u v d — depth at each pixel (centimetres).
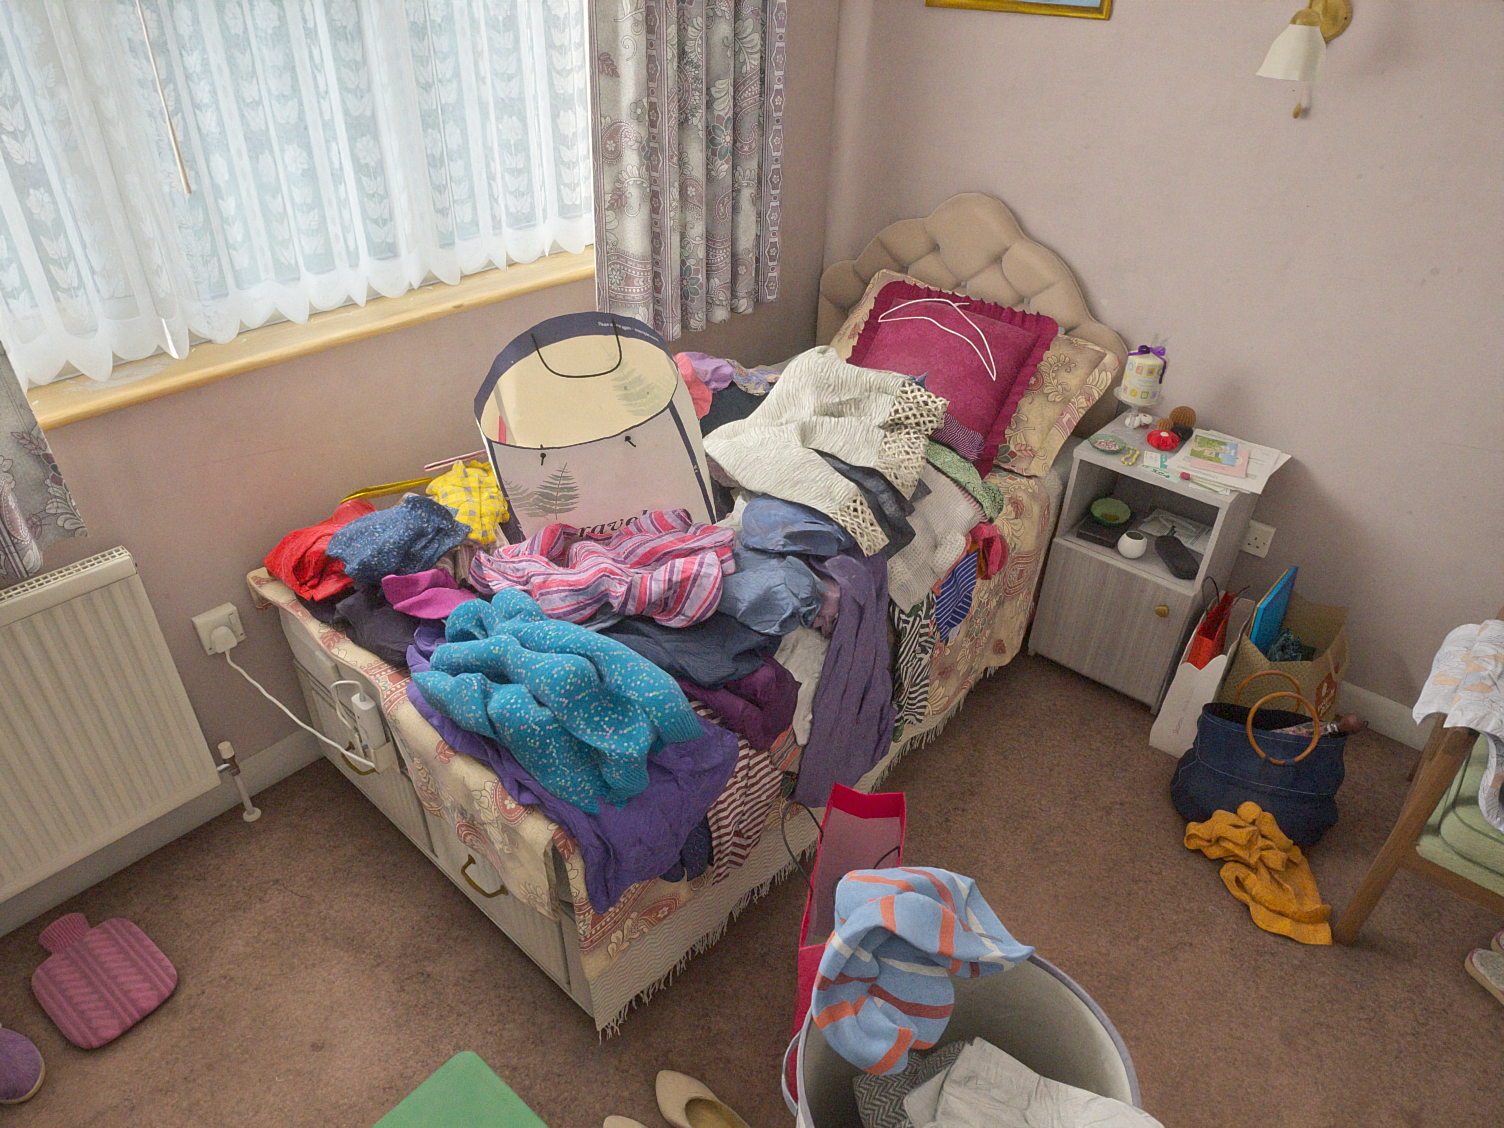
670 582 156.5
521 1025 176.4
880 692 188.0
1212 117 217.7
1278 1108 165.1
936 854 212.4
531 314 231.3
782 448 194.0
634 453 167.4
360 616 172.5
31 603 161.7
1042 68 239.0
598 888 145.9
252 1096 163.4
